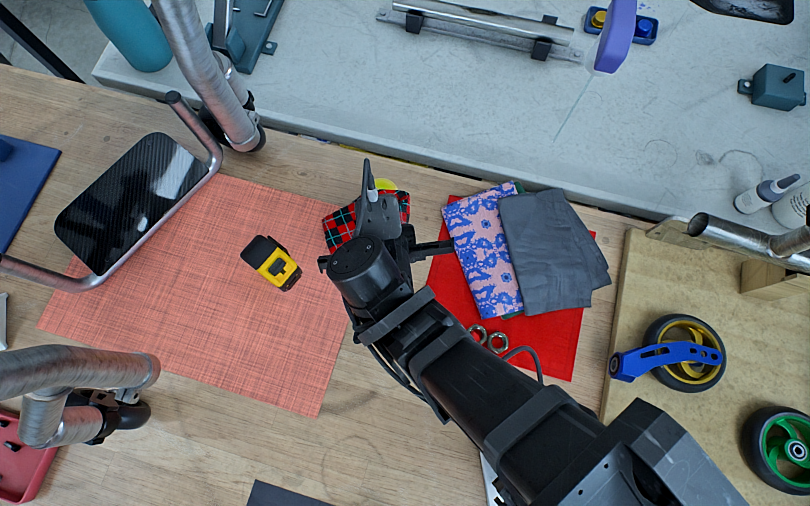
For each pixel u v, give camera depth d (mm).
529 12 775
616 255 643
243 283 640
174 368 607
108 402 488
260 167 697
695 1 771
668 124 704
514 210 628
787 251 483
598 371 596
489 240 627
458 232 635
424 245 544
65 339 623
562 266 613
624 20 457
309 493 560
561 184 678
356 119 719
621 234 652
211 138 635
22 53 1889
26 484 567
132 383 406
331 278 409
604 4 777
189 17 351
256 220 669
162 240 662
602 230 654
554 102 721
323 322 621
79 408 439
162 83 747
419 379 341
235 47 714
